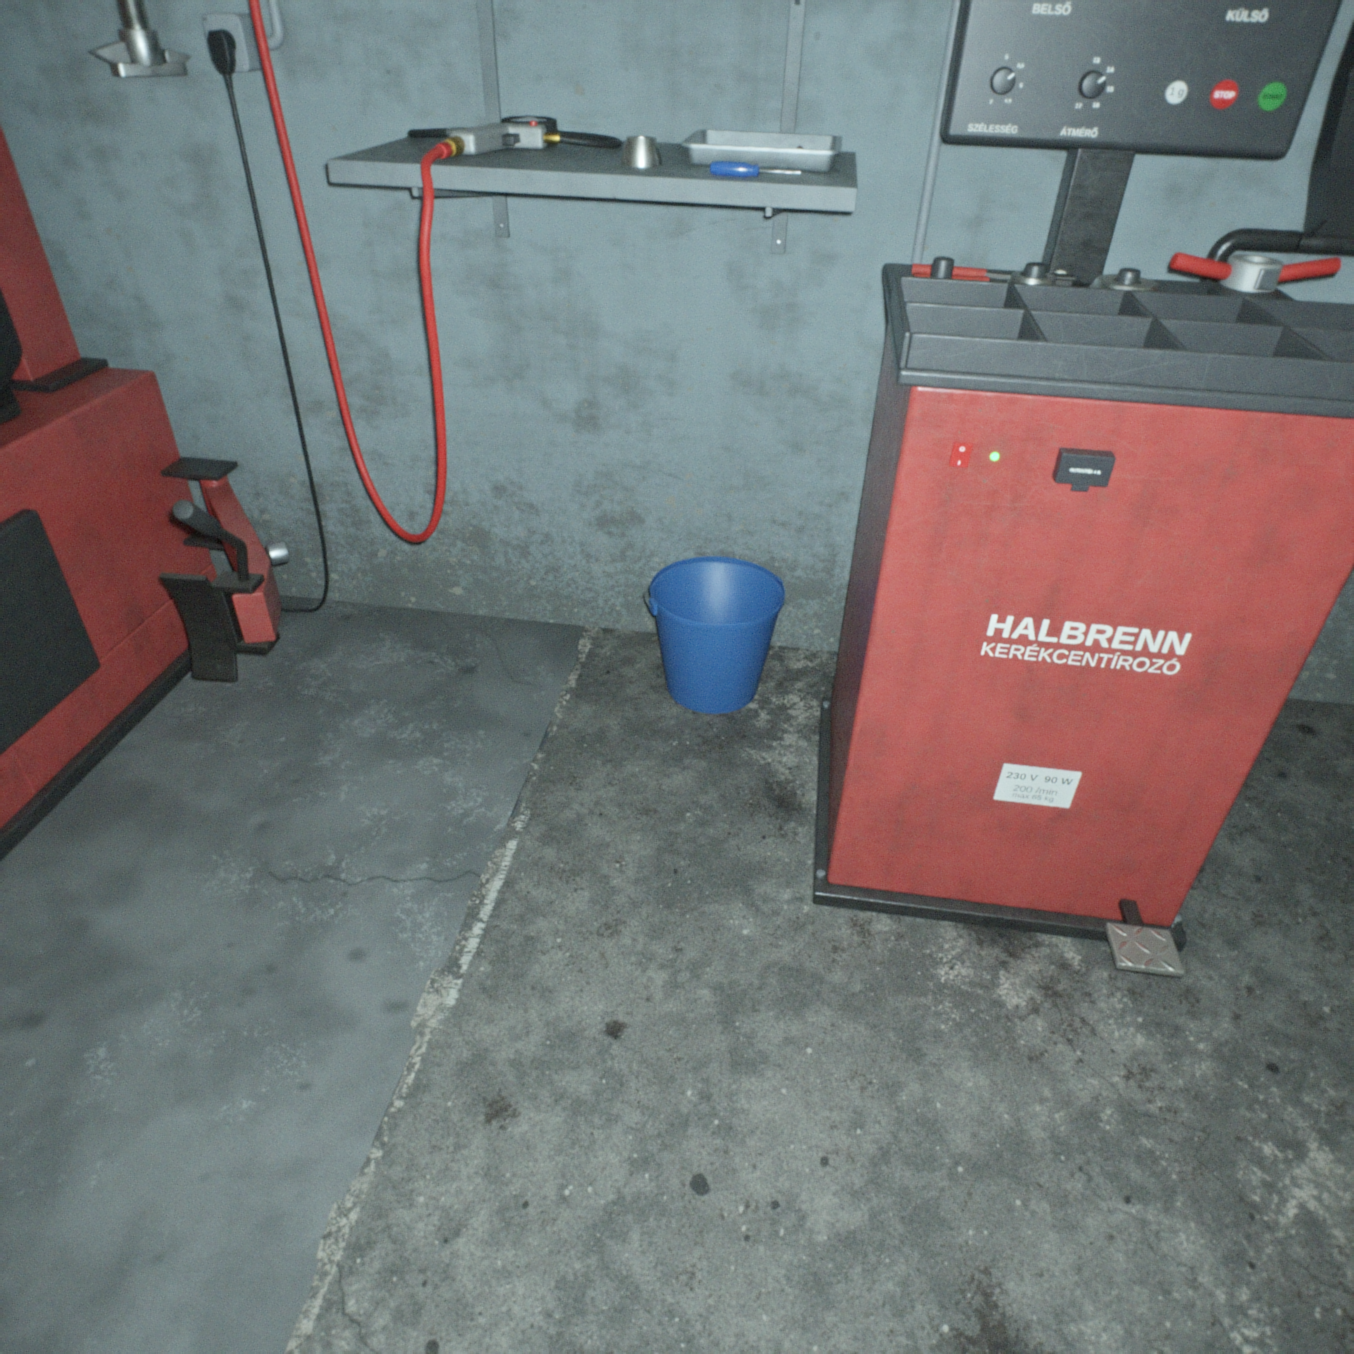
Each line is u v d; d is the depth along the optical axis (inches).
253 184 70.12
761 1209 46.22
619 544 83.38
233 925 59.32
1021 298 45.89
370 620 88.69
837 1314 42.72
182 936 58.52
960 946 59.61
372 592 90.27
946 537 46.45
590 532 83.09
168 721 75.63
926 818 57.27
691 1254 44.45
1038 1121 50.33
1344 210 57.25
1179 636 47.76
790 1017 55.09
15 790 64.54
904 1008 55.93
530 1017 54.56
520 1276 43.50
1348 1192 47.71
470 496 82.72
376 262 72.15
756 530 80.67
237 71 63.97
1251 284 49.02
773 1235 45.27
